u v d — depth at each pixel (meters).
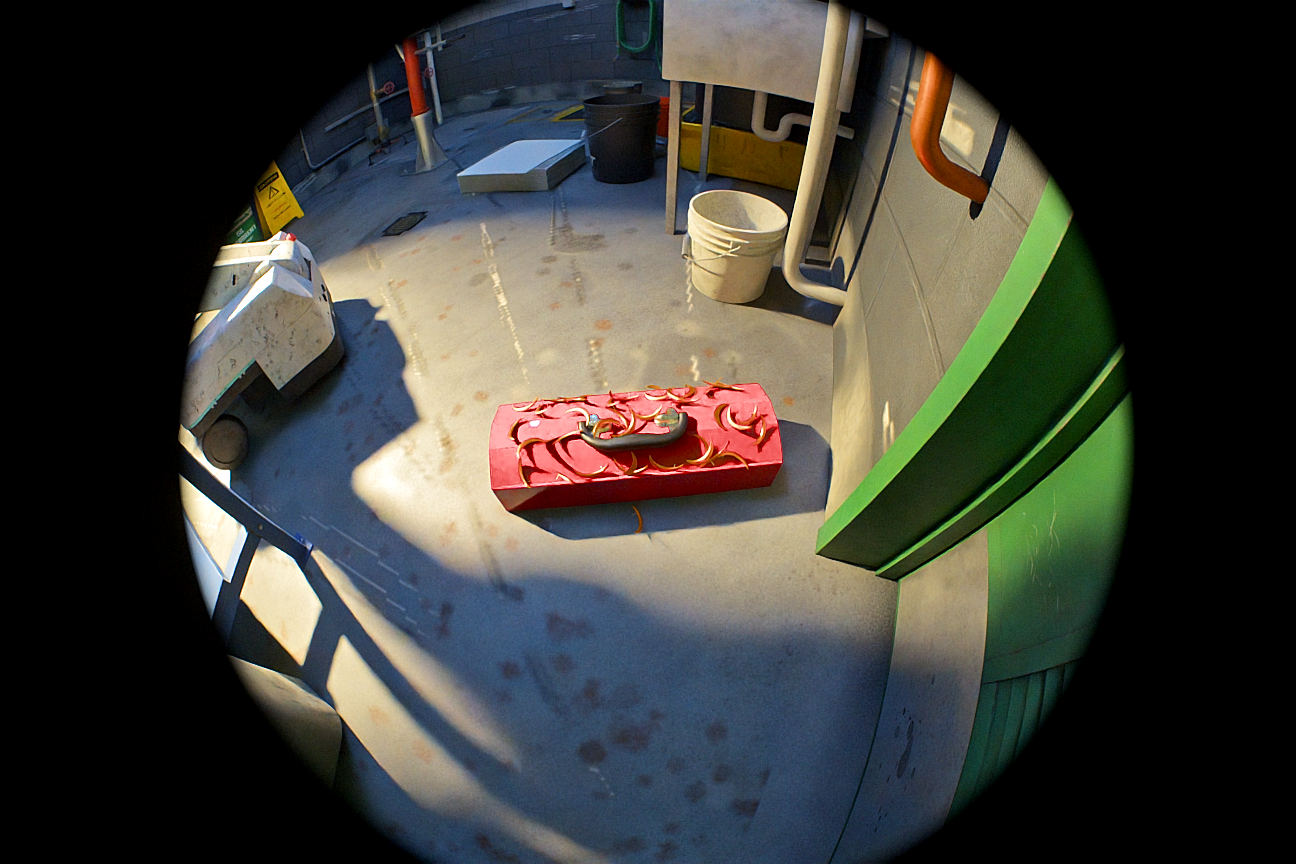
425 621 0.605
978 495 0.409
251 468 0.739
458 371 0.903
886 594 0.646
